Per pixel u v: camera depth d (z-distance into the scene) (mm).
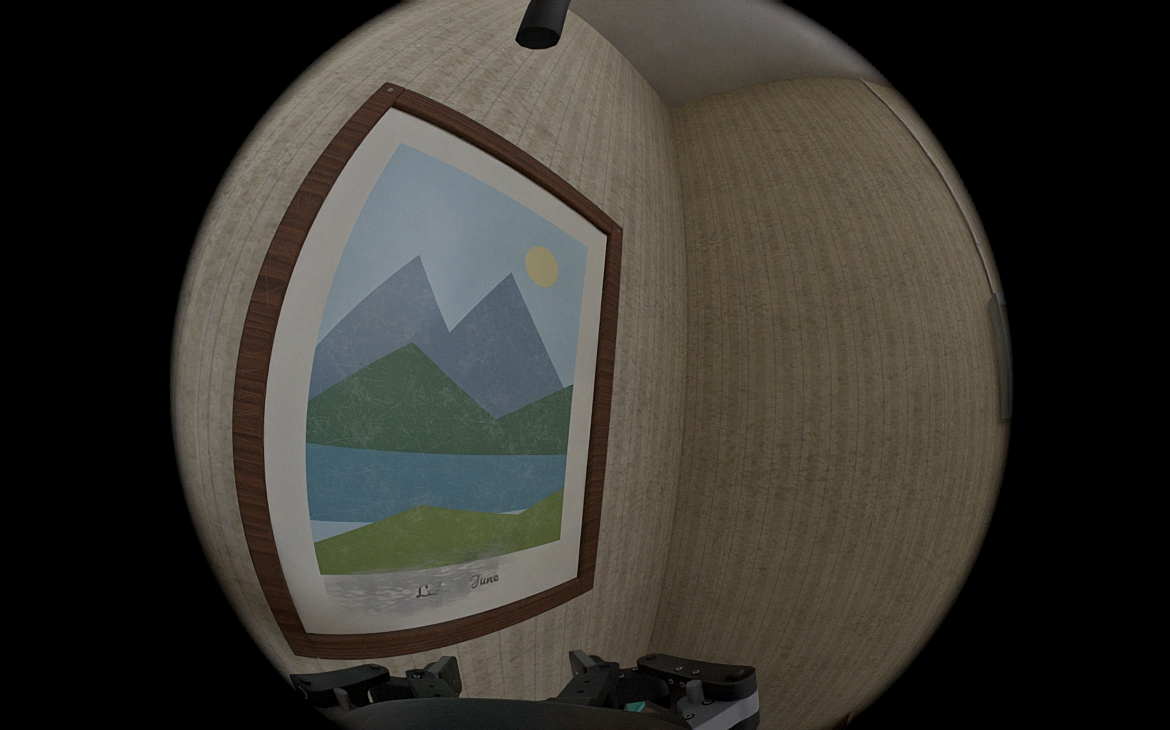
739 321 638
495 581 280
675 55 558
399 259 212
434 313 244
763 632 438
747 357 615
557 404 366
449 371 258
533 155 340
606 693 54
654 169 650
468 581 254
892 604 232
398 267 212
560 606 372
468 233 266
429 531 230
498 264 297
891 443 358
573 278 390
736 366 631
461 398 267
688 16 338
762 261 606
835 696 189
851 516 391
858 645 246
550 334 358
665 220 670
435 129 212
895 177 301
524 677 300
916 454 307
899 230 336
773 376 568
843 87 307
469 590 253
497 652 275
